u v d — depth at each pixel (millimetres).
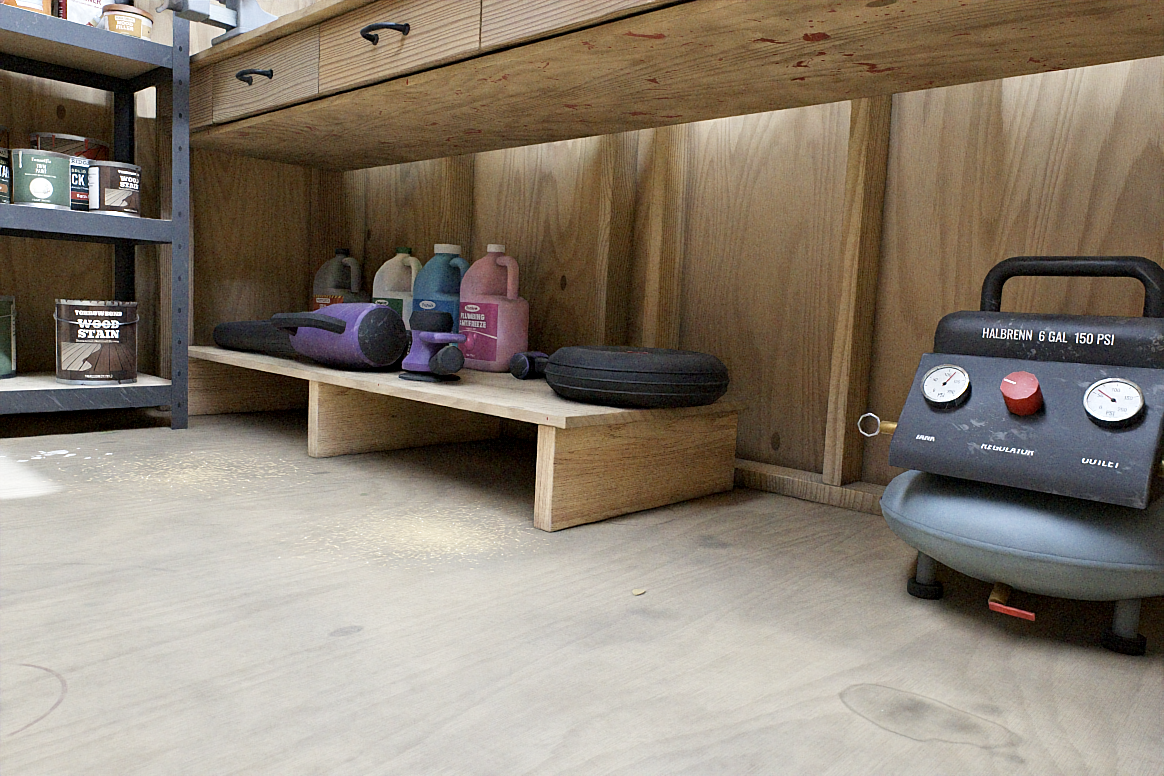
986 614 991
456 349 1540
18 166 1767
